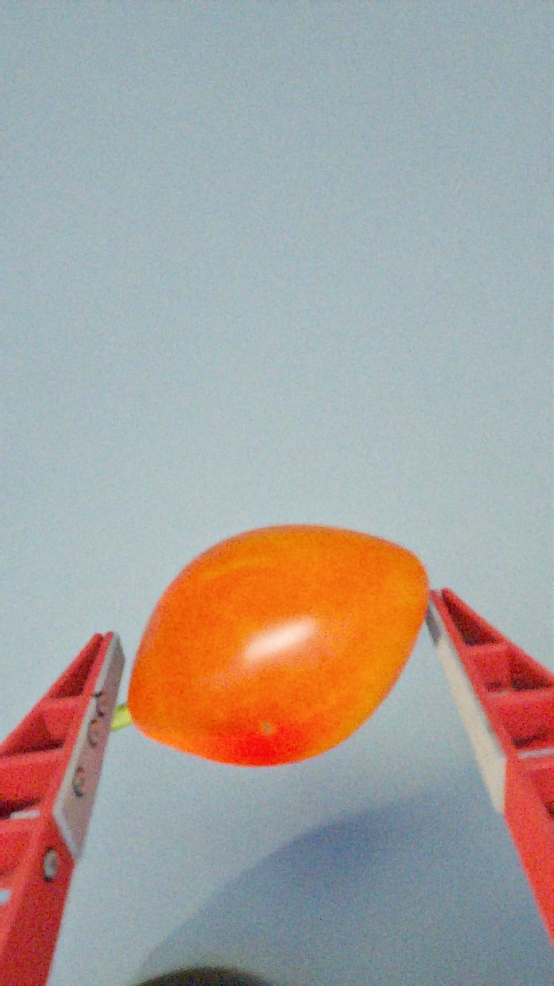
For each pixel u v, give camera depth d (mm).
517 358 307
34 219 331
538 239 319
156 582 291
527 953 256
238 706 103
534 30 345
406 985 255
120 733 278
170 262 323
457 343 310
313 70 344
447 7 349
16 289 323
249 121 339
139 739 277
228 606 105
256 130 337
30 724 110
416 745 273
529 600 284
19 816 272
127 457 303
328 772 272
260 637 102
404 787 270
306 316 315
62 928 263
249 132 337
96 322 318
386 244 321
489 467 297
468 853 264
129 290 321
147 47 350
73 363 314
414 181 328
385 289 316
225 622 104
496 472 296
